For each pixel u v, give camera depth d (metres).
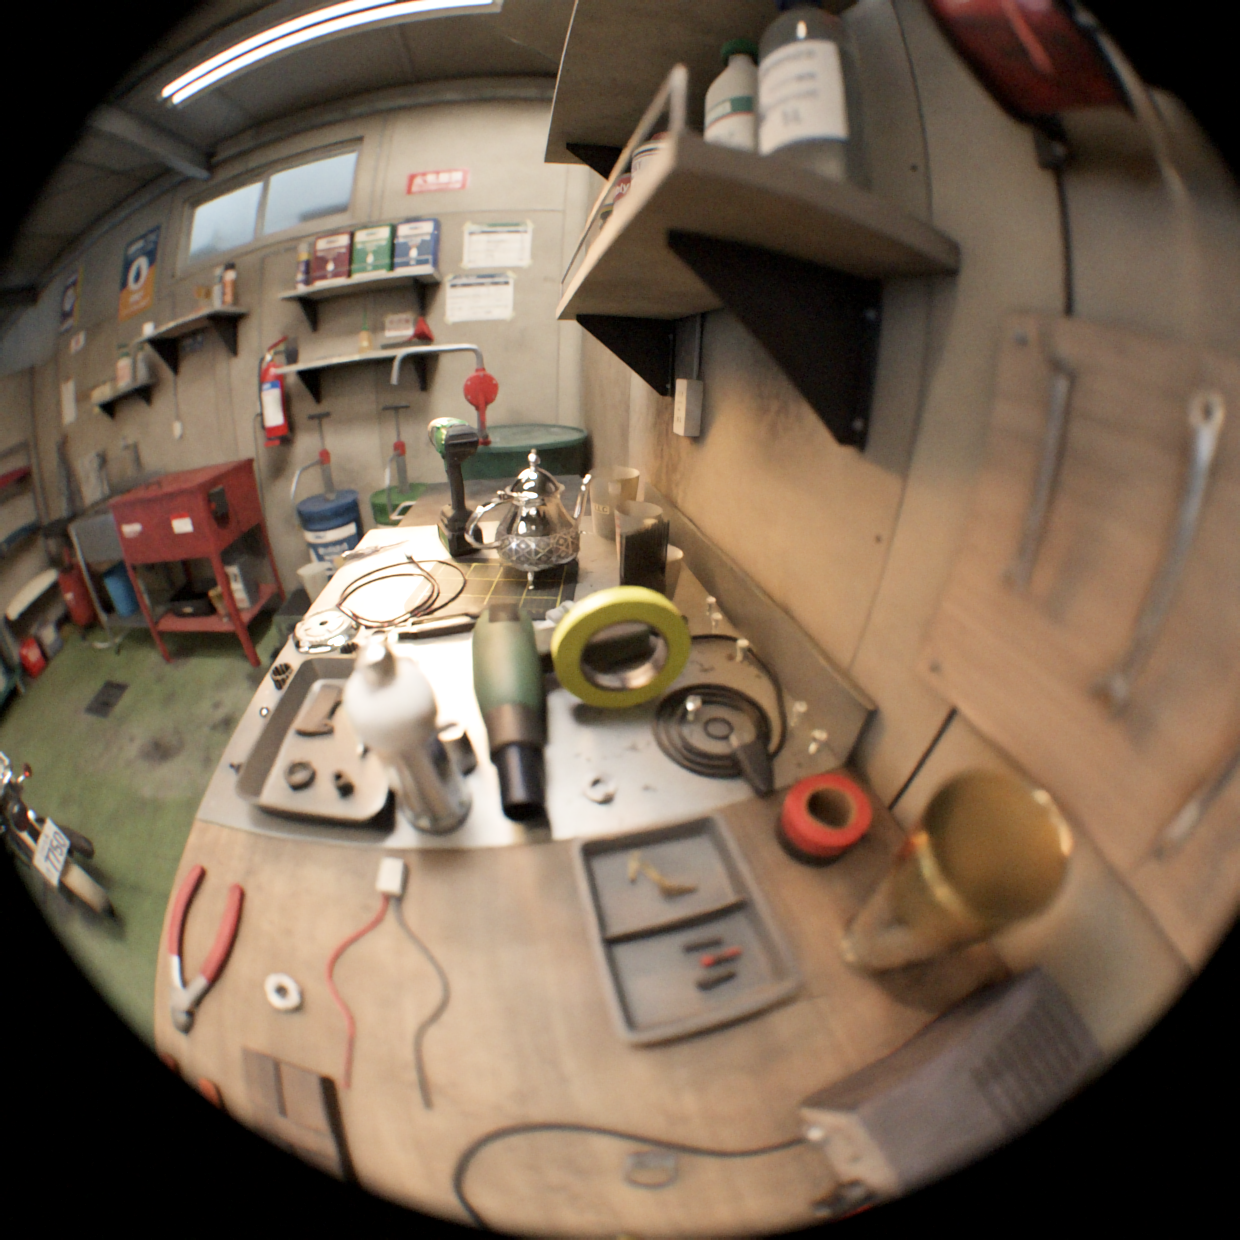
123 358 0.892
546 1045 0.117
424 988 0.136
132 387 0.963
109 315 0.776
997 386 0.173
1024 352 0.150
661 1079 0.100
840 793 0.262
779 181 0.144
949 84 0.112
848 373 0.290
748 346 0.467
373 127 1.039
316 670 0.367
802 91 0.141
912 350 0.245
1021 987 0.064
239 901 0.131
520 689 0.328
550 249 1.576
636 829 0.252
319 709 0.326
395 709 0.201
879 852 0.237
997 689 0.183
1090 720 0.120
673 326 0.678
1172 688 0.076
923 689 0.256
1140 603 0.100
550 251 1.580
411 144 1.154
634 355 0.694
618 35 0.229
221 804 0.199
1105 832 0.090
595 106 0.389
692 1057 0.114
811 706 0.374
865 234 0.173
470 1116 0.059
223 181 0.830
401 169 1.204
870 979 0.145
